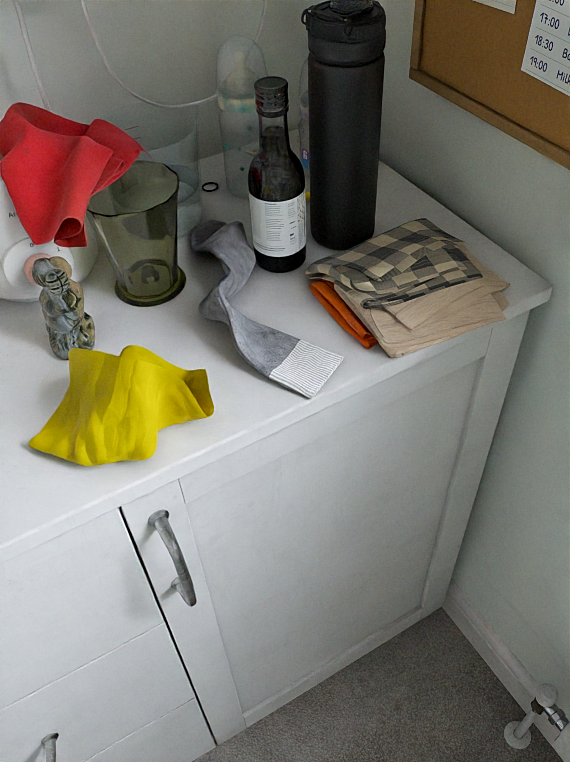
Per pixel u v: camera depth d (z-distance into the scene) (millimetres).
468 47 707
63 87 790
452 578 1300
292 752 1188
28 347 681
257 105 624
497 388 825
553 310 774
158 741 985
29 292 707
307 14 607
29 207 630
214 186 873
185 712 966
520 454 943
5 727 732
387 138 921
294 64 927
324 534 850
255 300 716
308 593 941
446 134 813
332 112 647
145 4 778
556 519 928
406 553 1036
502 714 1216
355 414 695
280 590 888
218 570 770
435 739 1193
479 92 719
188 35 827
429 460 872
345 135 661
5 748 763
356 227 741
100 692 794
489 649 1245
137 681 825
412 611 1225
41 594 614
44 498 557
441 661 1287
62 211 606
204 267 758
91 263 744
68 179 619
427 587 1172
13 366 663
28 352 676
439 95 796
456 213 857
